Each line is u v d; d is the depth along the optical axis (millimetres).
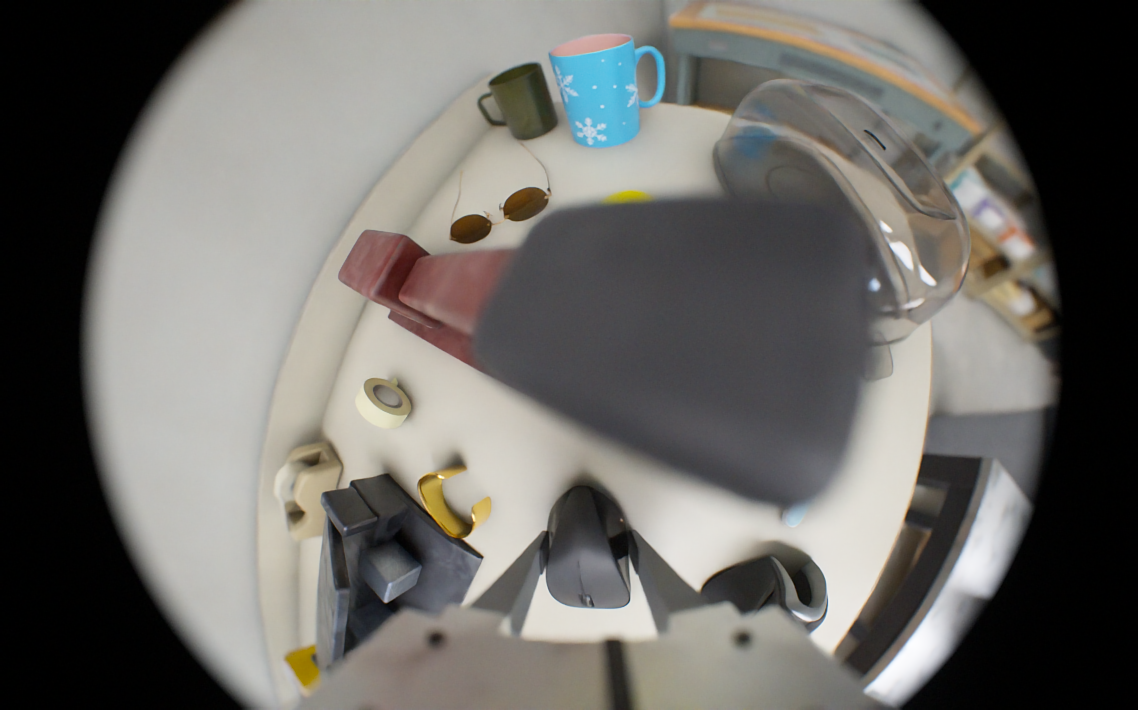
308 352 238
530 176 282
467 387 223
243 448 171
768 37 348
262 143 111
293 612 190
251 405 181
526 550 127
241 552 142
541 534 153
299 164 158
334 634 76
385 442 232
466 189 310
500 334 55
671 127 256
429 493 186
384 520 162
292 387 224
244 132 89
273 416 202
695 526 149
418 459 217
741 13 404
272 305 190
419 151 273
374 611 144
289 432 225
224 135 73
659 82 215
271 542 185
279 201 157
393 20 135
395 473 219
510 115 268
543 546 136
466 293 94
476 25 221
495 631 51
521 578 96
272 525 192
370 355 272
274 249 173
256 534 169
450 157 322
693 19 410
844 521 113
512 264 64
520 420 203
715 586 124
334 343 271
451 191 319
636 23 555
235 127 78
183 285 88
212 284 117
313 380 252
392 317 257
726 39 428
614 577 125
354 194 237
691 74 959
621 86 191
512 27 268
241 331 160
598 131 245
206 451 122
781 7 378
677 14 449
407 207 301
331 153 184
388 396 224
